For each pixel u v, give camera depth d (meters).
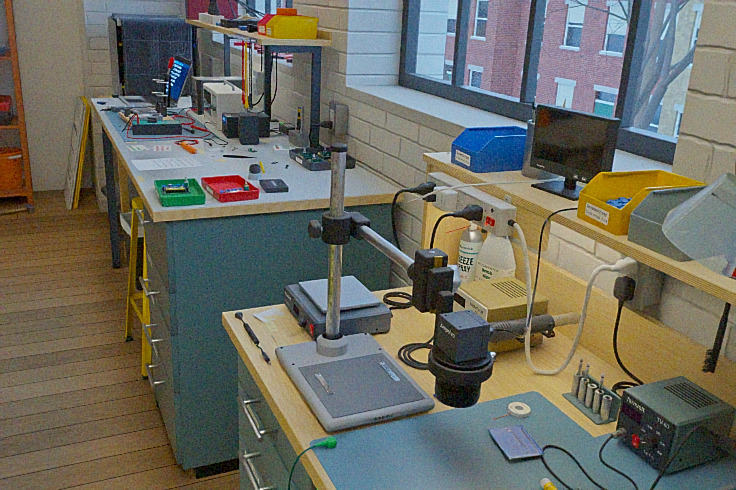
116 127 2.902
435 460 1.089
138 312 2.858
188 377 2.093
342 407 1.173
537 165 1.396
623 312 1.359
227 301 2.066
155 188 2.041
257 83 3.409
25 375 2.776
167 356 2.140
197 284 2.010
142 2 4.447
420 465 1.076
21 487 2.169
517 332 1.360
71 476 2.228
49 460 2.296
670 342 1.261
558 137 1.340
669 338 1.263
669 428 1.052
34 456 2.311
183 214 1.918
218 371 2.128
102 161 4.654
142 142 2.668
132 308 3.050
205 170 2.314
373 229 2.193
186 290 2.002
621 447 1.144
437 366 0.976
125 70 3.940
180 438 2.150
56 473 2.238
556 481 1.055
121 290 3.577
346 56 2.540
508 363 1.394
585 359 1.425
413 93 2.450
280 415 1.203
